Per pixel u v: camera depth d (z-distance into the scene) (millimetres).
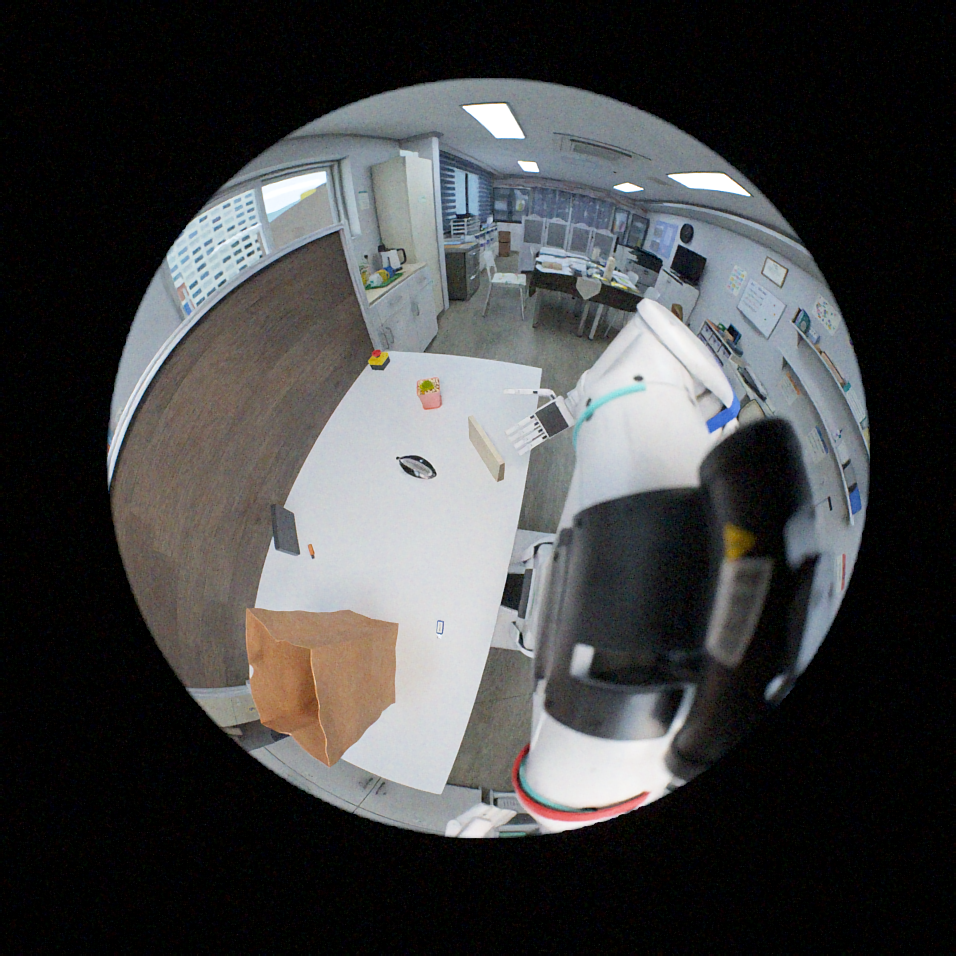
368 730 279
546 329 2413
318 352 648
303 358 589
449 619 495
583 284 1782
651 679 65
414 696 373
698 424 98
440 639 466
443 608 509
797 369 631
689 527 69
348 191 760
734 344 1365
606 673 87
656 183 941
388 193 973
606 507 100
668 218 1996
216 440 326
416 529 611
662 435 98
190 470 242
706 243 1364
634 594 70
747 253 703
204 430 280
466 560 573
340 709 163
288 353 518
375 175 770
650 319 144
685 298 2158
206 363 240
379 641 367
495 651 986
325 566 537
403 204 1096
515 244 4438
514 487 676
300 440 670
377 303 1200
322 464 704
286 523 540
